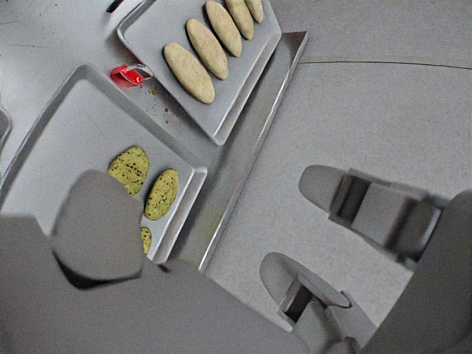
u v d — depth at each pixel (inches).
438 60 15.54
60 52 9.77
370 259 12.51
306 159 18.00
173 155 17.74
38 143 9.99
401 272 11.25
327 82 20.67
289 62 23.14
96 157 12.86
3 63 7.71
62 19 9.28
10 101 8.45
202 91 17.35
